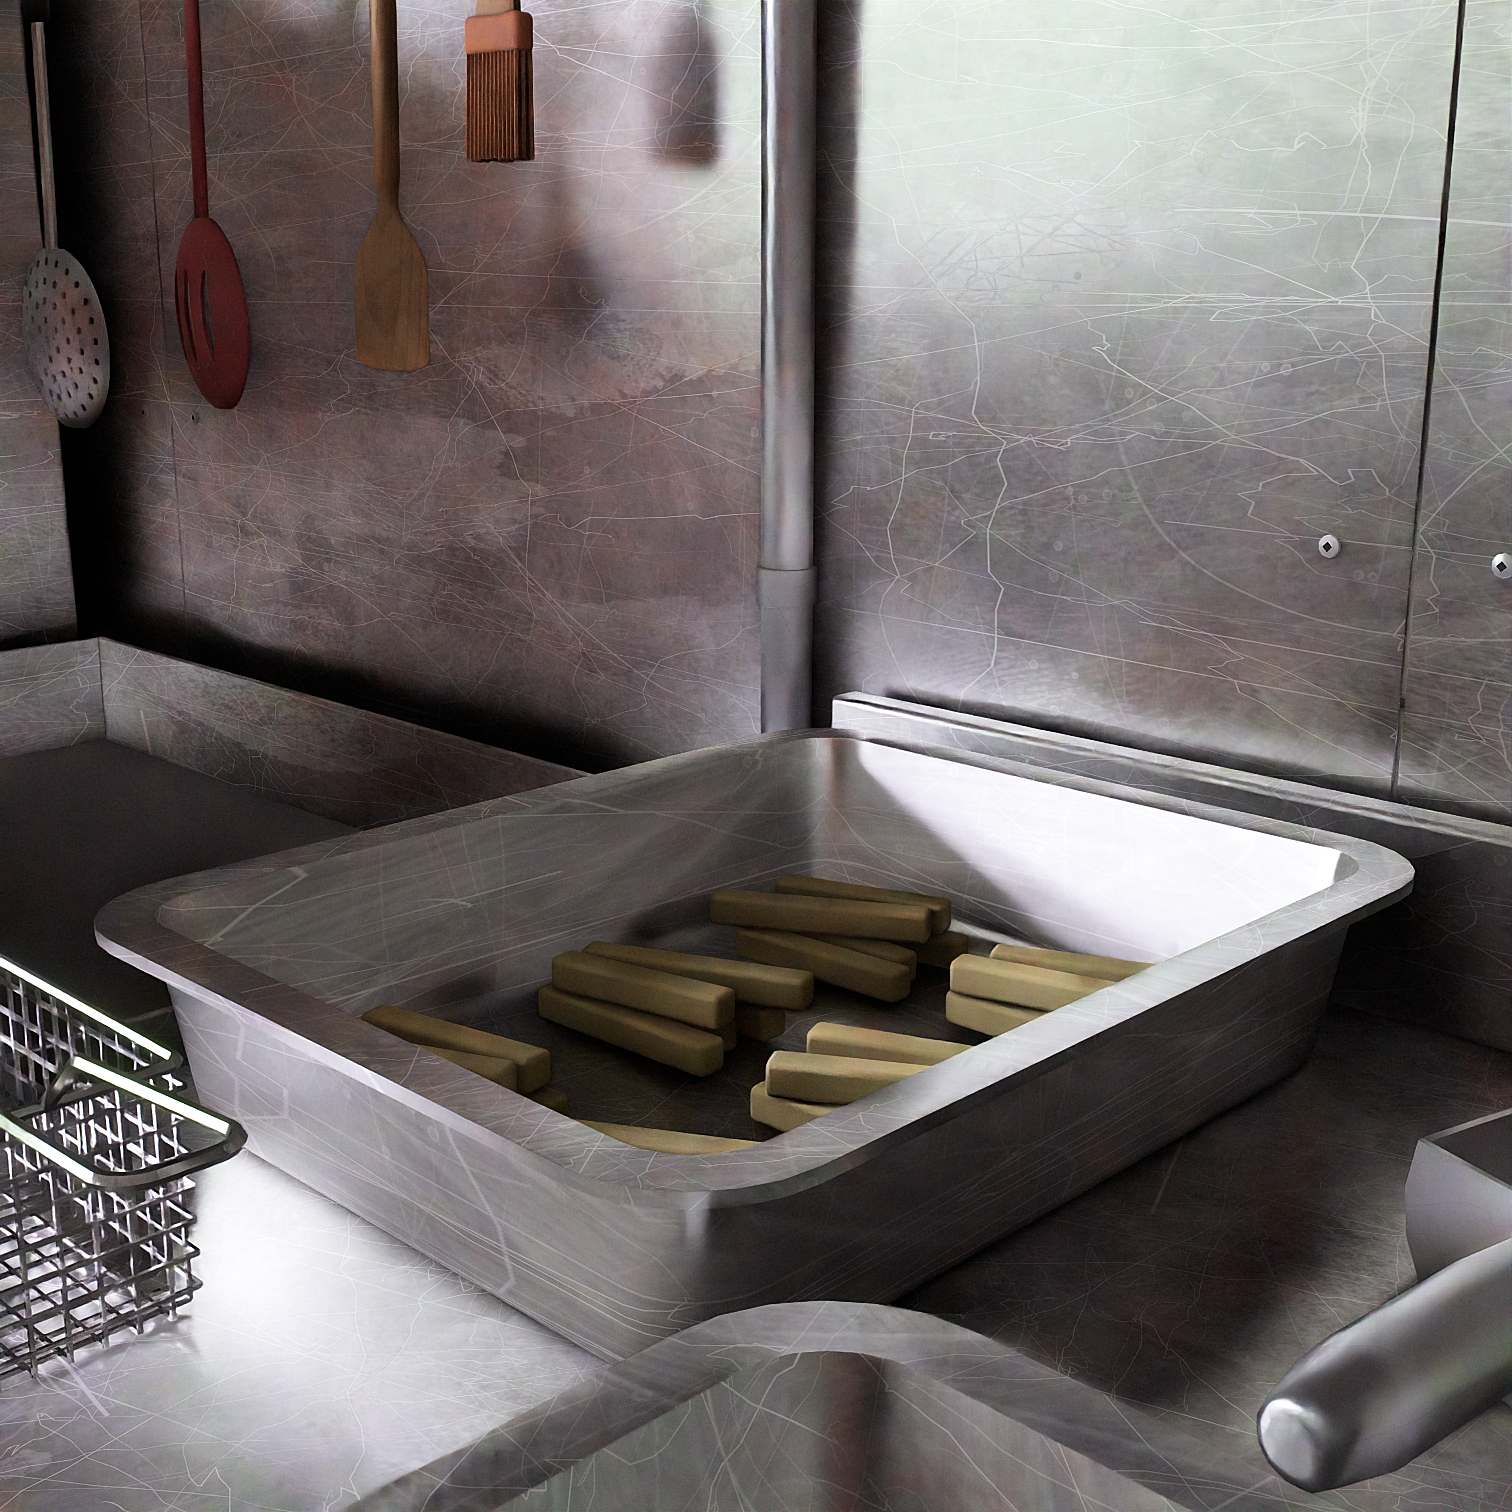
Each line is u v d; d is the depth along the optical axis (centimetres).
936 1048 54.7
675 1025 59.4
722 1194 38.4
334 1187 50.5
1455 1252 42.6
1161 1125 53.4
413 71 94.6
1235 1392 43.0
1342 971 64.6
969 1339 33.1
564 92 87.3
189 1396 42.8
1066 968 61.5
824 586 81.5
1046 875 68.1
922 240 74.6
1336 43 61.5
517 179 90.6
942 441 75.6
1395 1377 34.3
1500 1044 61.1
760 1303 42.0
